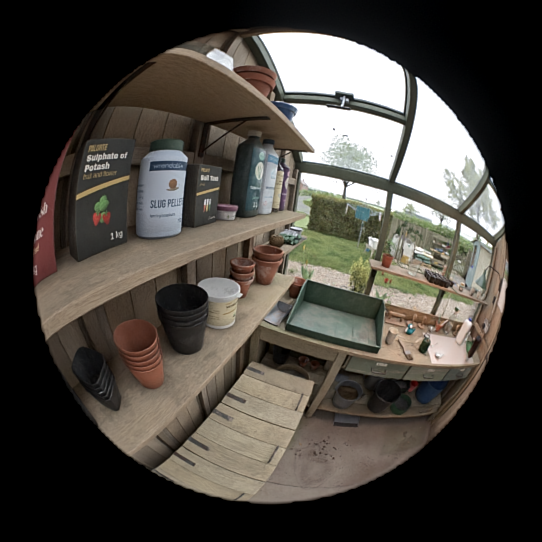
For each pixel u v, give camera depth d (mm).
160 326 532
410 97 427
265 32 256
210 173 400
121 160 207
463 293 1012
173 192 294
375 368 1018
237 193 551
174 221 317
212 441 629
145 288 499
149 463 364
